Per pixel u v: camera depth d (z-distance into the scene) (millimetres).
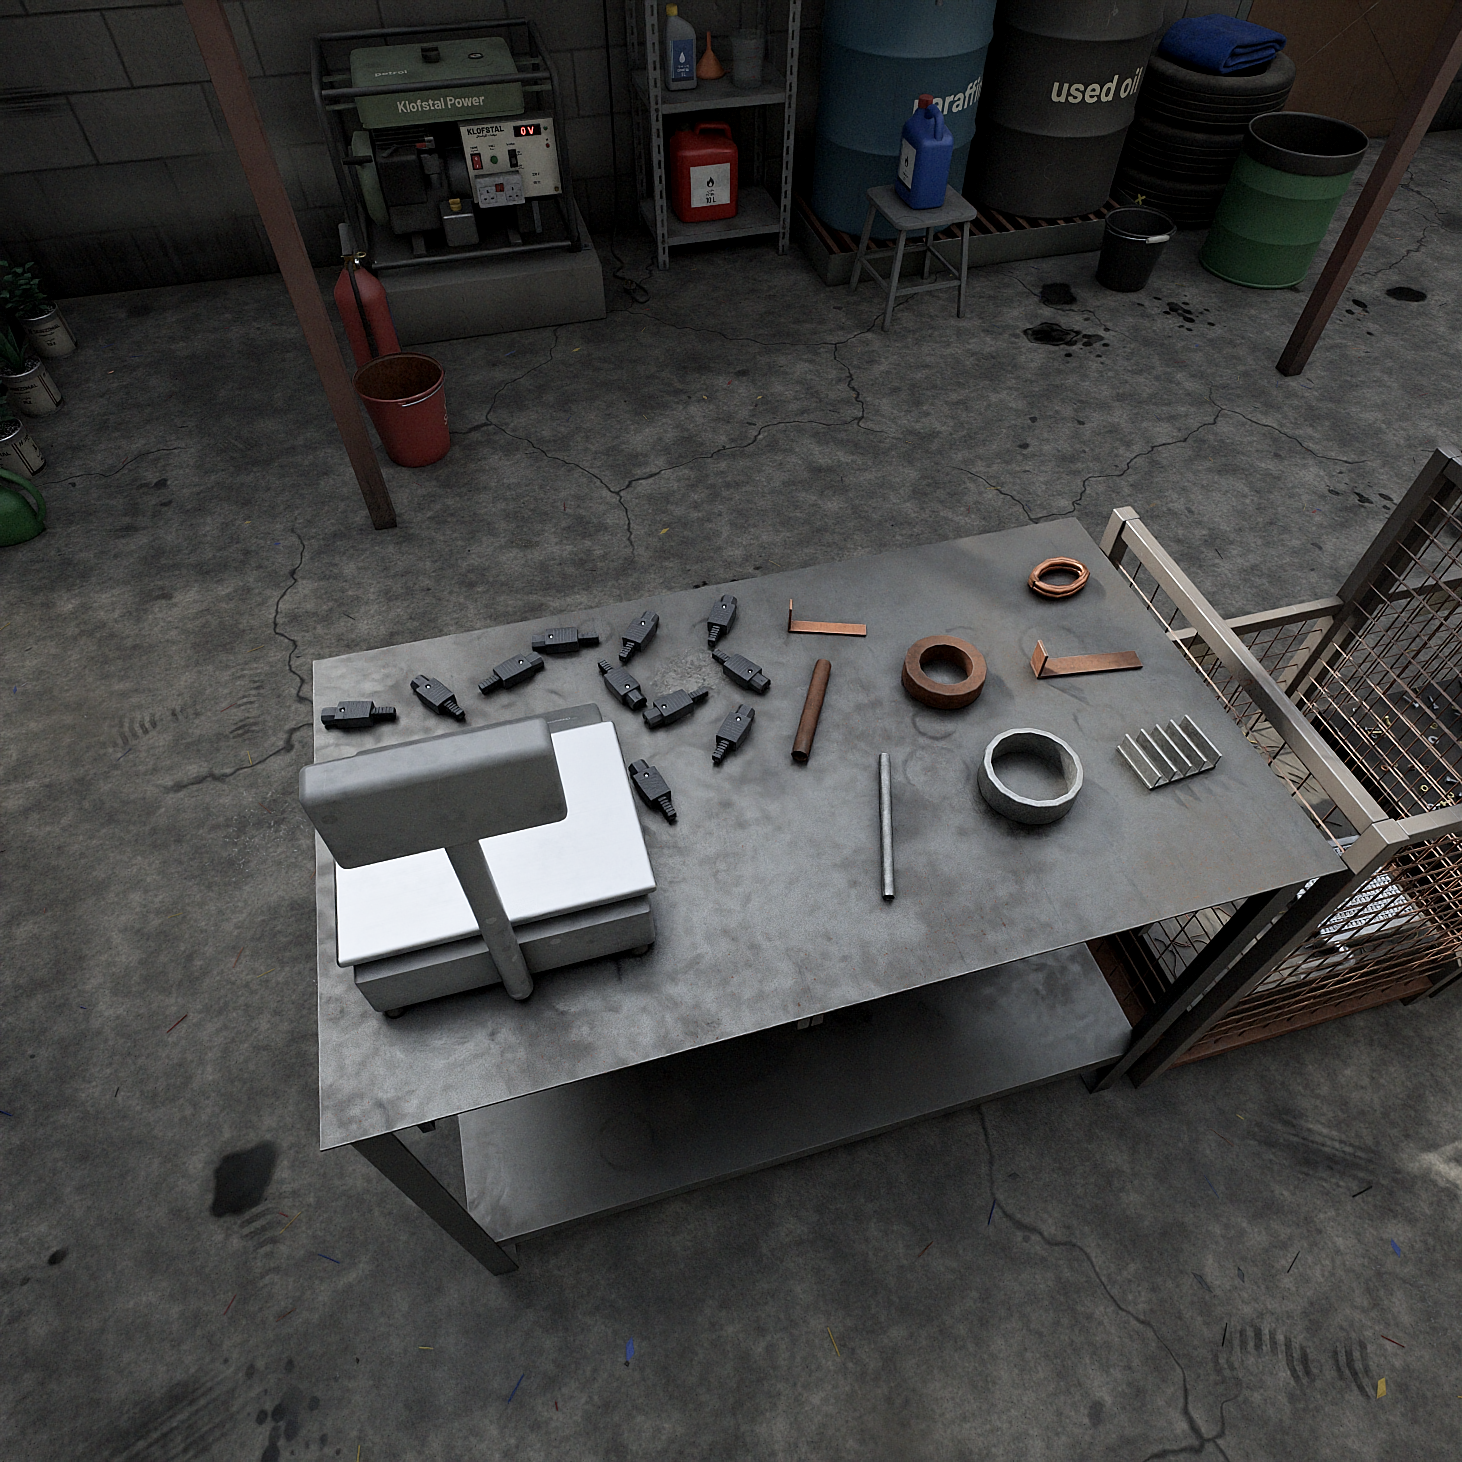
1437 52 2537
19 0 2880
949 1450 1437
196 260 3538
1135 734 1240
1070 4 3169
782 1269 1584
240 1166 1677
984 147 3647
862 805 1170
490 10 3210
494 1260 1493
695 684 1288
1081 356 3315
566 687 1285
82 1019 1840
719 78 3391
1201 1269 1587
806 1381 1489
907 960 1044
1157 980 1710
